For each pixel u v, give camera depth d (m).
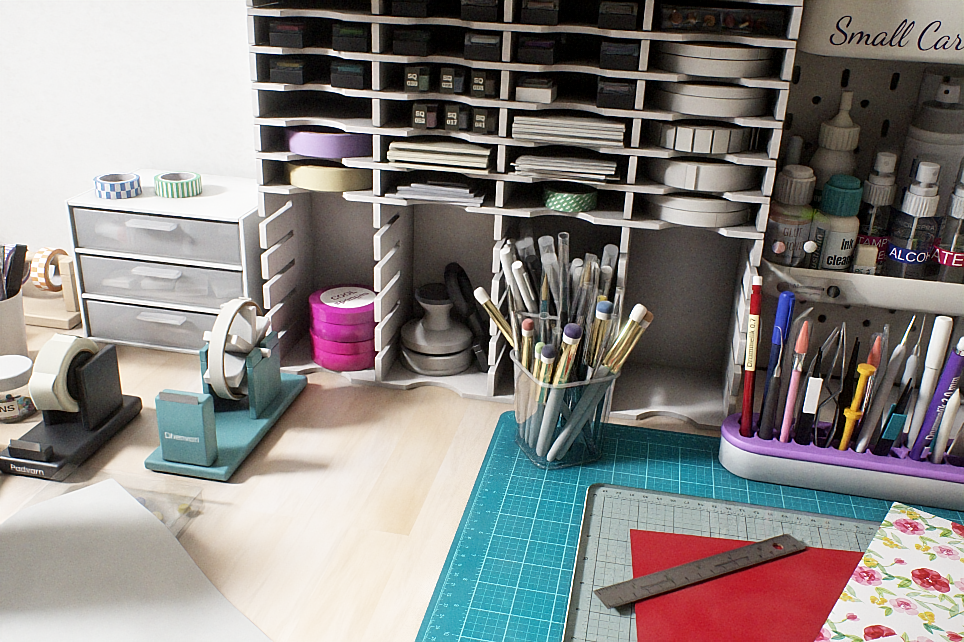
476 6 0.695
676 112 0.699
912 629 0.557
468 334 0.859
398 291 0.857
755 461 0.703
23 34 0.943
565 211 0.749
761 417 0.723
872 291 0.749
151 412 0.780
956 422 0.810
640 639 0.541
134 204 0.843
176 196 0.865
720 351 0.872
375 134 0.747
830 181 0.737
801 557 0.618
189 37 0.909
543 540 0.634
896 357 0.692
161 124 0.951
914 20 0.667
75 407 0.709
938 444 0.671
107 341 0.897
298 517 0.652
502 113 0.718
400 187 0.766
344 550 0.620
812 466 0.694
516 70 0.704
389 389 0.833
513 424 0.778
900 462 0.684
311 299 0.851
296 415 0.784
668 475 0.715
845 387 0.699
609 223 0.735
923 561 0.619
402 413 0.794
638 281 0.862
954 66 0.761
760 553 0.617
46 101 0.967
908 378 0.684
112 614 0.553
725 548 0.624
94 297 0.880
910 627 0.559
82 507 0.621
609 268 0.750
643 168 0.759
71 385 0.698
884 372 0.714
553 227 0.858
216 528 0.637
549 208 0.755
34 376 0.686
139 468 0.702
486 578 0.595
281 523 0.645
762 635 0.549
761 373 0.885
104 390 0.729
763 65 0.684
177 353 0.884
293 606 0.569
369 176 0.785
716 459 0.739
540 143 0.727
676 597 0.576
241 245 0.827
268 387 0.770
